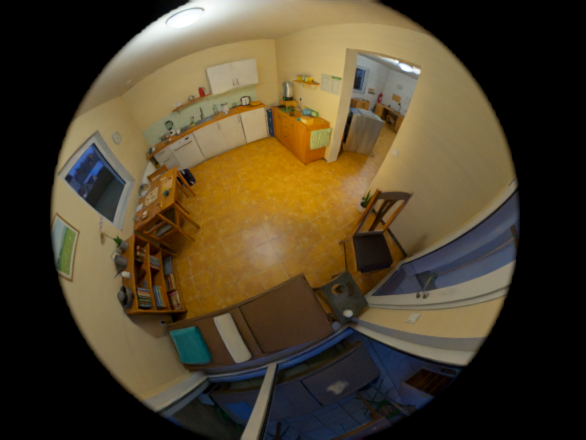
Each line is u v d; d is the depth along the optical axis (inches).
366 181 92.28
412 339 13.49
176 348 32.00
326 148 93.62
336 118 68.96
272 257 68.45
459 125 13.34
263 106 93.75
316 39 34.47
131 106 39.87
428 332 10.23
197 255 69.09
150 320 32.44
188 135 82.40
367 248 49.35
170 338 36.33
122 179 46.60
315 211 80.72
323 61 45.42
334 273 62.99
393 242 68.24
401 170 48.48
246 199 86.87
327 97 63.72
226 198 88.15
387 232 71.72
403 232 60.02
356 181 92.20
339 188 88.99
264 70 79.48
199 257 68.52
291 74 73.65
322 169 98.44
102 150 24.97
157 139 80.21
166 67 35.81
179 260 67.21
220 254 69.53
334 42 29.98
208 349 34.79
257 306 43.00
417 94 21.73
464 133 12.92
